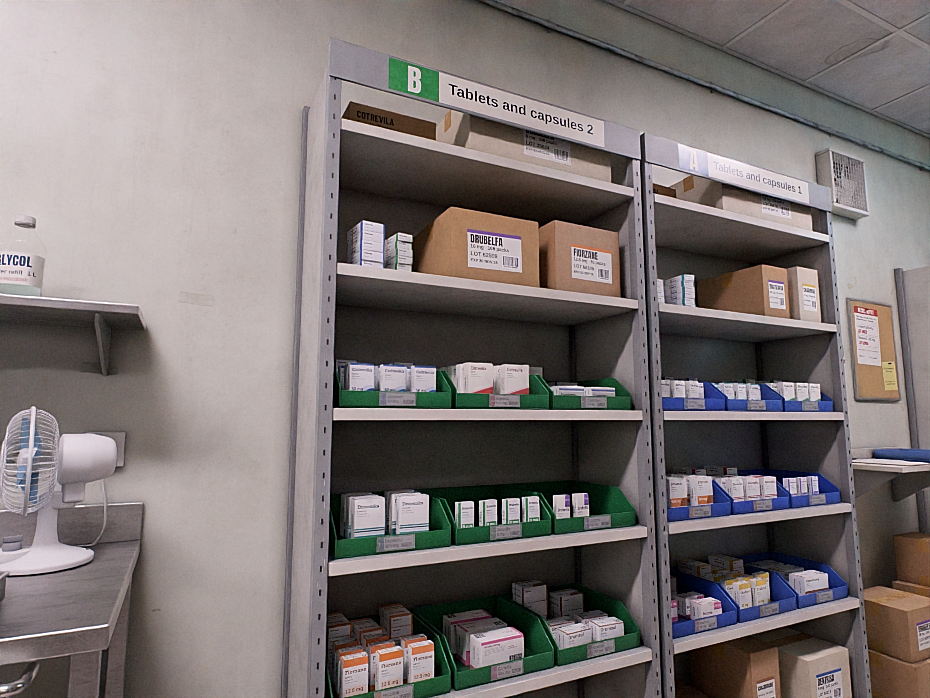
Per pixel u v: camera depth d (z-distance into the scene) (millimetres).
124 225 1435
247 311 1545
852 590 2059
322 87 1473
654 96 2372
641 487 1660
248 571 1475
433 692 1318
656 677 1587
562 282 1634
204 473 1454
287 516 1528
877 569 2708
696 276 2348
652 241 1769
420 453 1713
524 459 1876
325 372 1264
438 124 1755
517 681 1396
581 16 2233
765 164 2664
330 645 1392
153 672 1358
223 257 1533
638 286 1721
